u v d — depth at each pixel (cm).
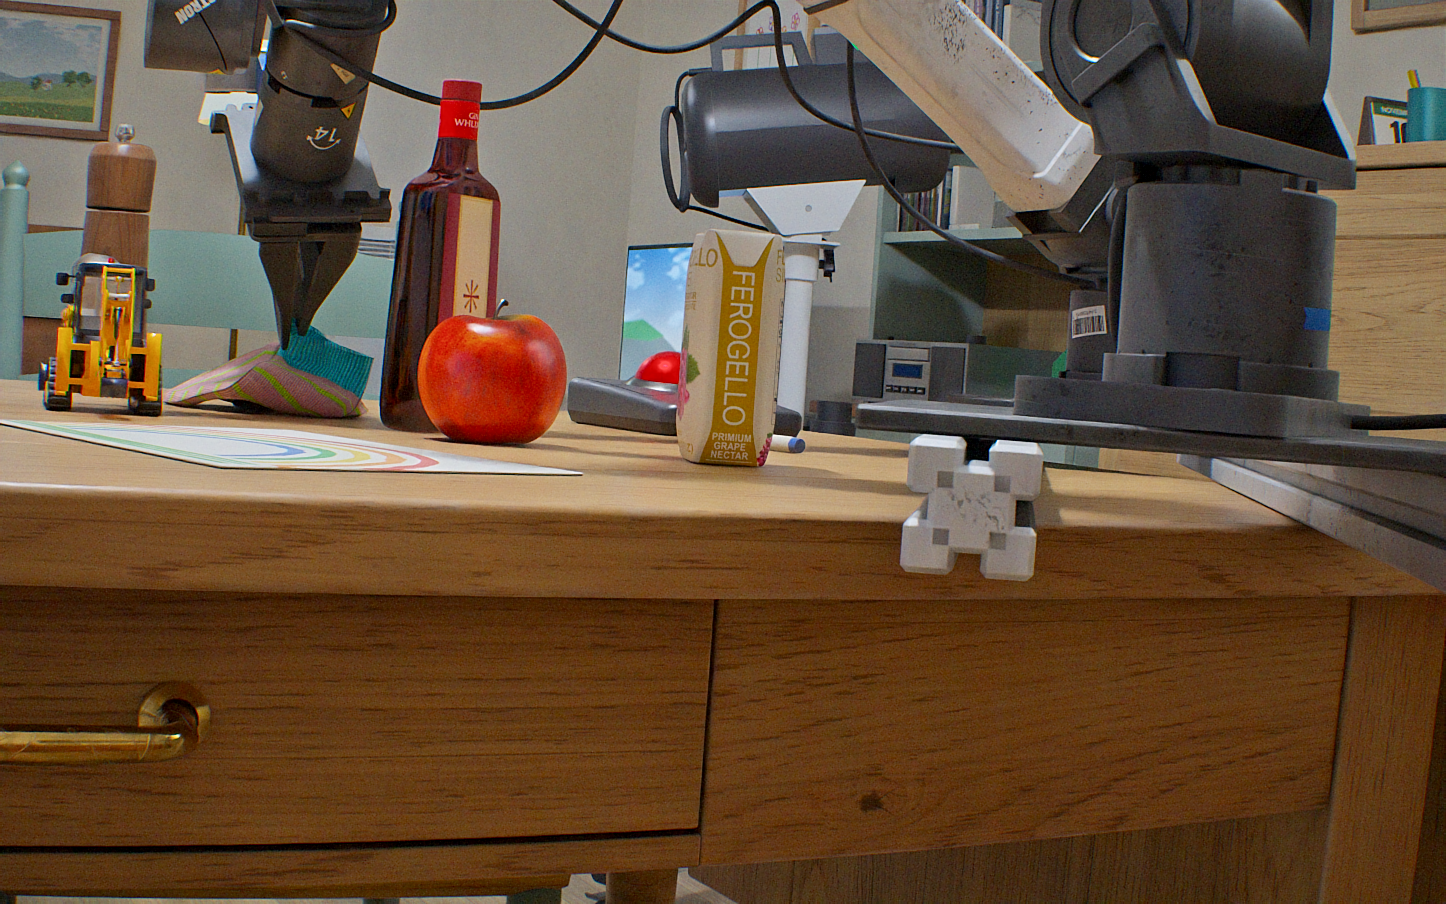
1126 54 51.9
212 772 56.0
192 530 50.7
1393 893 81.5
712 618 63.8
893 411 46.2
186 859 56.1
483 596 59.8
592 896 256.5
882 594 61.5
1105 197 109.3
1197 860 102.3
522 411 86.6
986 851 119.7
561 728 61.4
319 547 52.5
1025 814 71.2
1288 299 51.6
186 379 159.7
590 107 541.5
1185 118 50.7
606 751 62.2
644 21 547.1
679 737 63.5
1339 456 44.6
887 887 129.5
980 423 45.9
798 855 66.5
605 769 62.2
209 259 161.2
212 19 90.9
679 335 465.1
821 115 116.2
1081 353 112.5
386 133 513.4
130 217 123.6
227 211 602.3
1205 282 51.7
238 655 56.2
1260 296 51.4
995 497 42.3
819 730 66.5
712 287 83.1
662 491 64.5
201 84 103.8
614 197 547.0
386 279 165.6
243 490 51.9
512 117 530.5
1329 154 55.6
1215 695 75.4
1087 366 112.1
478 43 524.1
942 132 270.7
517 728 60.7
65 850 54.5
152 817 55.1
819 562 60.2
